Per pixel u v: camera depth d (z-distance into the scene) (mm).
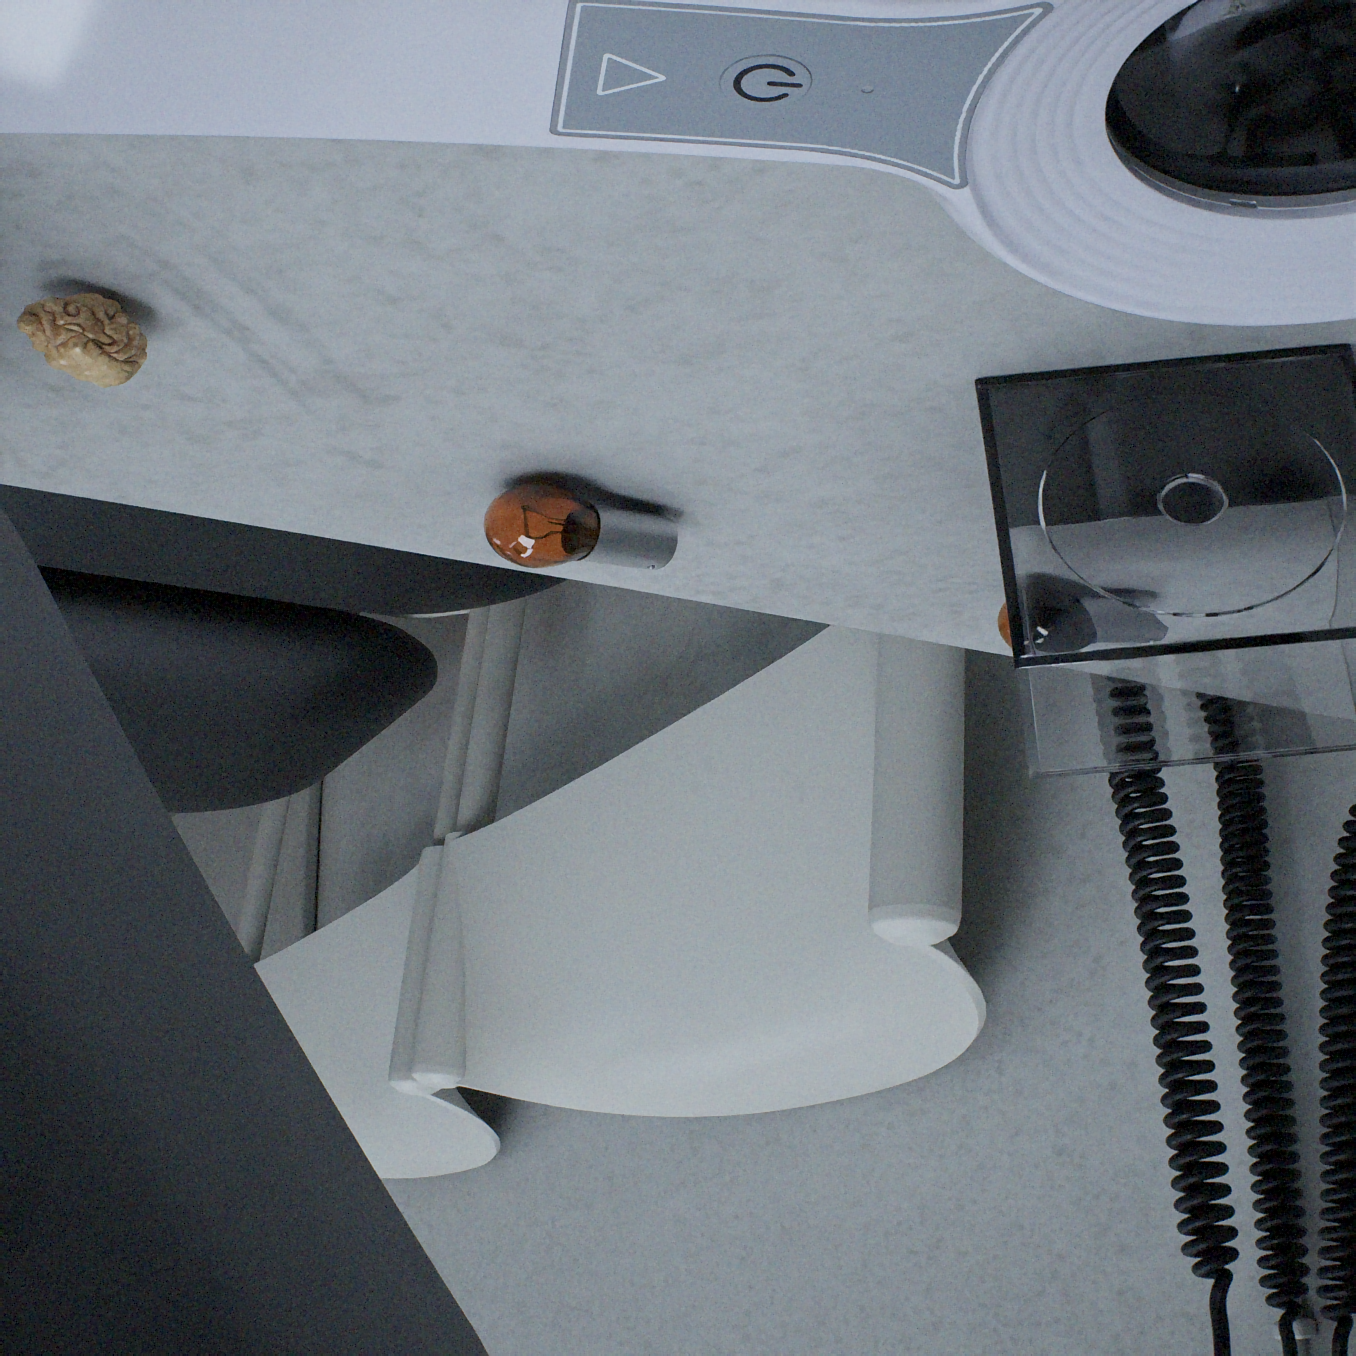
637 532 413
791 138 233
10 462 389
